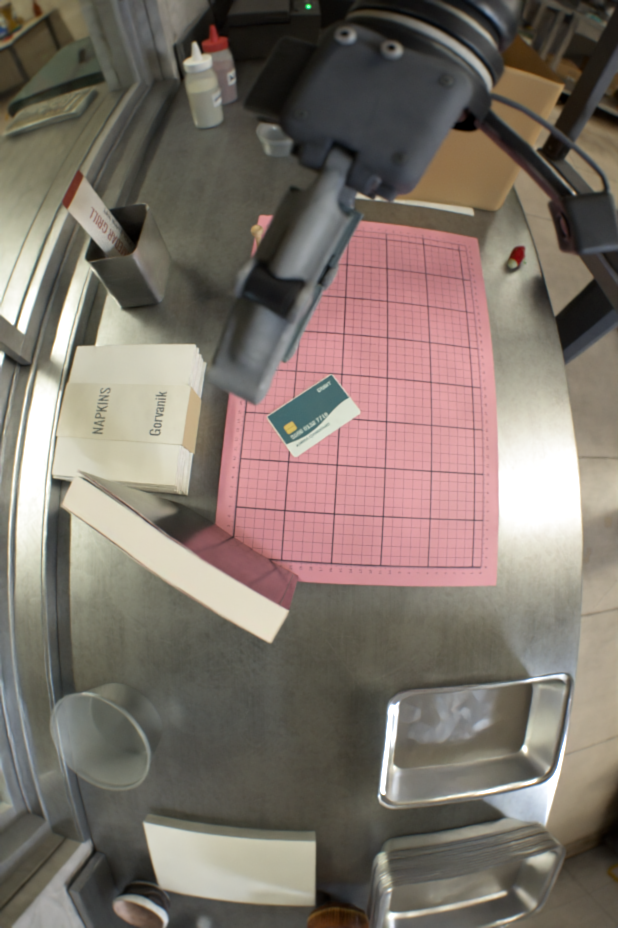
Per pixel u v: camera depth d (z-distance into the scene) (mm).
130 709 372
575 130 401
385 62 85
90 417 390
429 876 248
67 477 386
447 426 443
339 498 424
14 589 371
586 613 1265
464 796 319
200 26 544
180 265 480
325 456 432
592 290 597
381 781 324
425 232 497
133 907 268
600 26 1069
